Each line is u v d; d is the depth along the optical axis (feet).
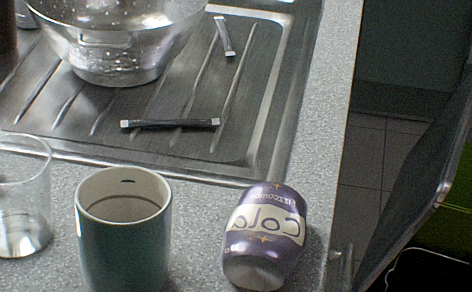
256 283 2.545
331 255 3.656
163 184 2.439
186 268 2.606
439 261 5.131
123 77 3.428
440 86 8.280
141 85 3.474
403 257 5.176
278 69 3.585
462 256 5.125
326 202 2.894
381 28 8.058
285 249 2.517
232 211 2.834
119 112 3.307
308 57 3.668
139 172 2.485
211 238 2.721
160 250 2.398
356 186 7.836
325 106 3.381
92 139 3.154
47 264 2.594
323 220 2.817
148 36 3.166
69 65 3.577
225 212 2.828
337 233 7.295
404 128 8.645
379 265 4.418
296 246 2.572
